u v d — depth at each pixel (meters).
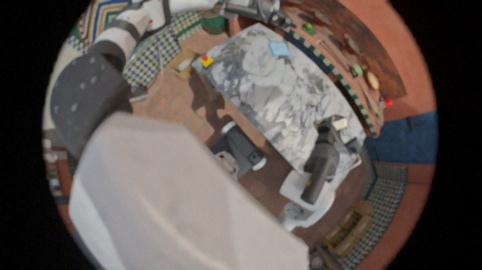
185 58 1.469
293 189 0.214
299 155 0.665
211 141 1.413
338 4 0.361
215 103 1.456
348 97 1.056
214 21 1.223
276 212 1.332
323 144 0.245
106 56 0.060
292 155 0.665
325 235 1.264
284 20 0.262
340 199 1.336
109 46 0.057
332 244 1.123
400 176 0.583
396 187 0.617
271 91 0.700
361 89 0.669
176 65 1.423
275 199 1.351
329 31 0.735
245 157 1.221
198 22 1.563
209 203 0.055
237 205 0.066
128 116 0.058
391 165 0.822
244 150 1.216
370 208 0.919
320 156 0.228
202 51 1.537
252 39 0.742
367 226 0.743
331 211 1.317
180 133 0.072
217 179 0.070
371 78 0.589
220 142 1.244
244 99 0.693
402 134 0.494
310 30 0.713
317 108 0.694
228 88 0.699
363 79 0.683
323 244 1.236
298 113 0.689
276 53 0.714
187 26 1.487
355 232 0.794
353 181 1.364
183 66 1.482
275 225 0.071
